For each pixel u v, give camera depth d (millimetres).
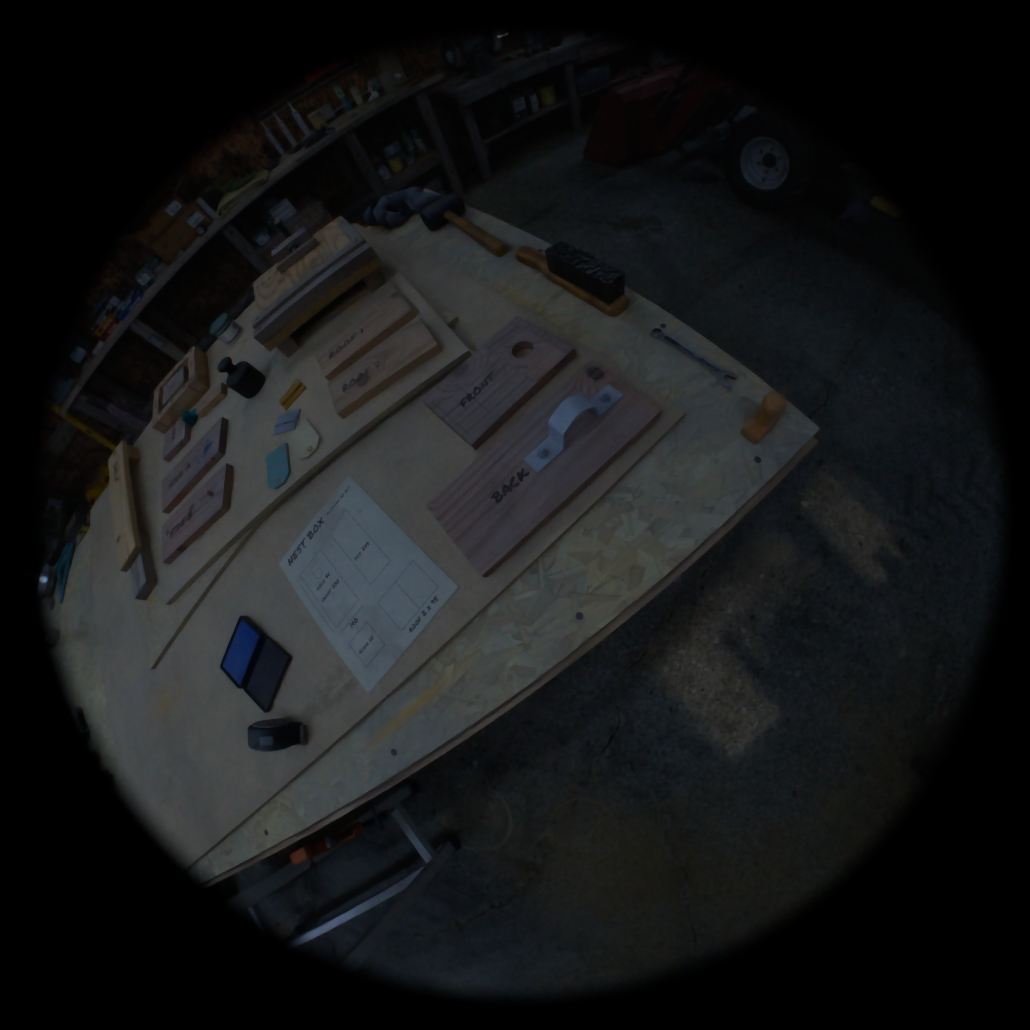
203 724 519
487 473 508
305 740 464
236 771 475
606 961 900
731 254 1737
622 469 482
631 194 2106
